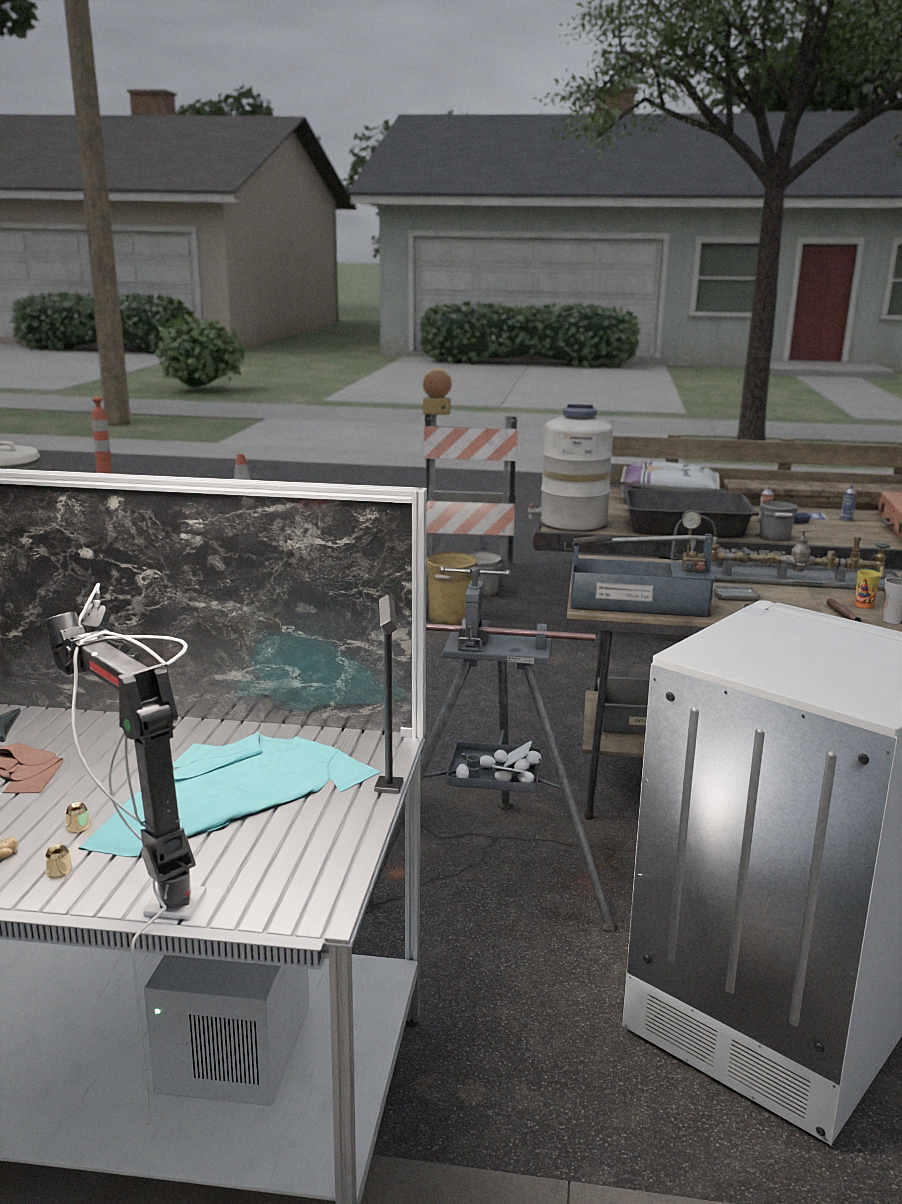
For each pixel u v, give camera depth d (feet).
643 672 17.742
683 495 19.729
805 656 8.464
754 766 8.016
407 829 8.975
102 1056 8.273
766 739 7.903
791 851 7.994
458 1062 9.259
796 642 8.761
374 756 8.432
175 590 8.695
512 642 11.031
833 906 7.869
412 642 8.457
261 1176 7.241
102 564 8.706
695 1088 9.025
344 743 8.634
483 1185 8.077
